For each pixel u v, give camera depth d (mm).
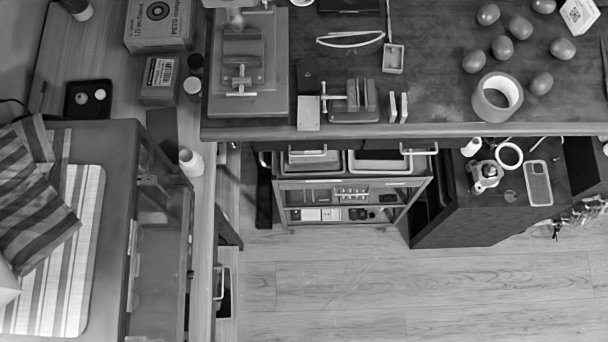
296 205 1800
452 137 1165
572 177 1813
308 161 1472
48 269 821
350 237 2236
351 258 2205
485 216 1612
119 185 873
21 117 1059
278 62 1138
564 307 2127
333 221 2102
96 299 807
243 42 1044
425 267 2191
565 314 2117
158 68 1485
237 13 897
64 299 805
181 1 1540
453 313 2124
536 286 2159
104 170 880
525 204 1494
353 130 1108
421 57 1170
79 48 1572
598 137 1675
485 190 1509
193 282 1327
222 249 2041
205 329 1287
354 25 1199
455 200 1519
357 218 2105
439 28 1197
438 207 1878
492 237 1991
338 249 2219
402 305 2137
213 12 1186
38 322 792
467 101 1132
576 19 1160
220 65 1033
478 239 2025
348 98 1057
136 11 1529
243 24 937
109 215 855
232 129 1109
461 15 1211
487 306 2133
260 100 1106
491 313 2122
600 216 2263
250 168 2345
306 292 2157
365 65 1162
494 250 2214
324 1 1204
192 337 1280
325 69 1159
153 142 1015
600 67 1164
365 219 2103
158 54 1561
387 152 1499
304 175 1490
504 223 1730
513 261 2197
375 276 2179
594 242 2222
